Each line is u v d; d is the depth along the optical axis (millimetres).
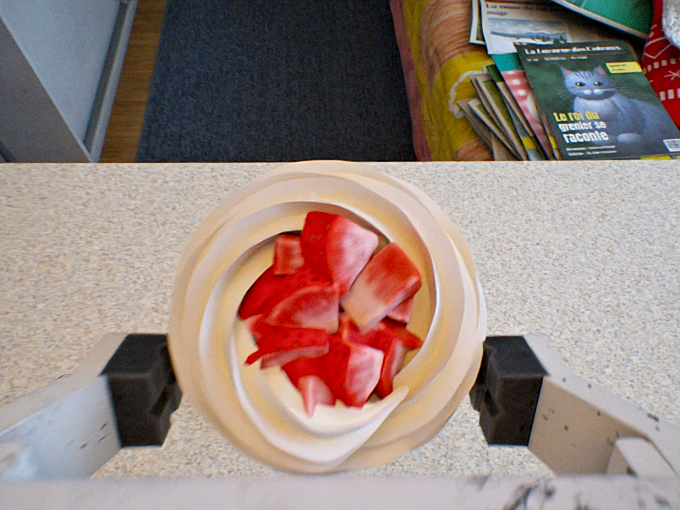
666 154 802
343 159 1583
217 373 89
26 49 1185
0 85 1197
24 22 1182
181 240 450
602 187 500
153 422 96
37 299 415
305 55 1830
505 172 506
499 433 99
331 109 1694
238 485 59
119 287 424
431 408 95
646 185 504
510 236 466
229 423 86
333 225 84
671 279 449
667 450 75
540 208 484
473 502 57
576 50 926
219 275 92
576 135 815
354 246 88
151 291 423
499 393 95
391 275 89
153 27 1882
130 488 58
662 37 969
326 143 1615
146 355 97
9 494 57
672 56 953
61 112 1285
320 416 86
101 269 432
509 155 878
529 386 94
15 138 1347
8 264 431
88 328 404
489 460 365
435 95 1121
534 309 428
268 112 1675
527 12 1112
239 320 92
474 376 102
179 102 1682
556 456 94
